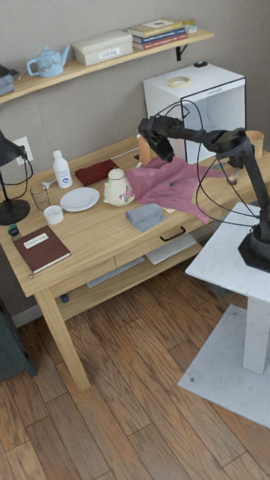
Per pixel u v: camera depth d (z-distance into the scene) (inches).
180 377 75.43
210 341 79.81
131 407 72.23
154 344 81.88
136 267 80.17
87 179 72.05
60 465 65.48
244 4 74.87
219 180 68.09
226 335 80.25
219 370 74.69
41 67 59.48
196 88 66.81
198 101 80.82
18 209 68.73
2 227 67.12
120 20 65.86
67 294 77.43
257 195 51.30
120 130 77.42
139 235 60.60
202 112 82.70
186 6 69.80
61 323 63.90
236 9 74.70
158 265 79.71
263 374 72.50
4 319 68.42
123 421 70.36
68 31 62.93
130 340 83.45
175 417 69.55
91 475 63.57
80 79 68.36
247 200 70.54
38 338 86.99
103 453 66.30
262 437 64.16
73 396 75.48
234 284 53.08
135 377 76.83
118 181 63.51
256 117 92.13
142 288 93.62
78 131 73.42
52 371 80.28
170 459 63.95
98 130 75.23
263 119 93.50
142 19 67.51
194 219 66.47
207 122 83.18
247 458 61.95
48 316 61.82
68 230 63.90
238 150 48.14
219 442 64.84
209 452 63.82
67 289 61.37
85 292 77.17
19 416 73.49
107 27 65.52
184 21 67.29
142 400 72.99
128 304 90.69
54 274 57.03
